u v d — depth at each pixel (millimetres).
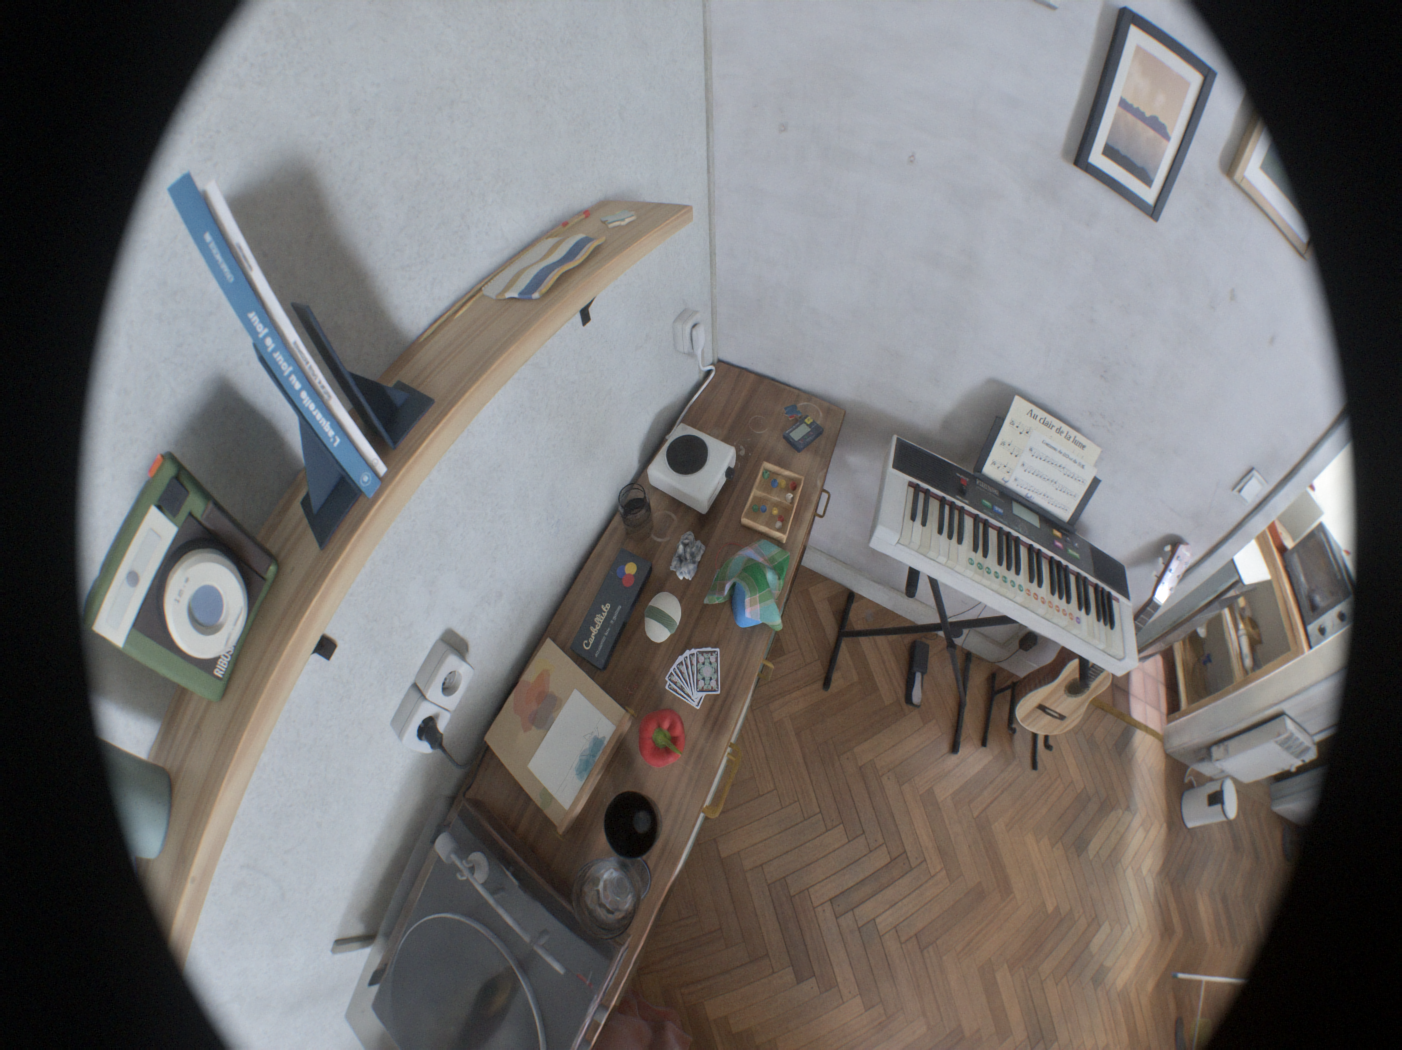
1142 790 933
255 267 90
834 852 1065
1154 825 838
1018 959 766
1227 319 268
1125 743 1058
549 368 531
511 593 601
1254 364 252
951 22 319
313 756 276
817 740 1256
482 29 213
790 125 581
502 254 379
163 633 78
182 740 98
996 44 305
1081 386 577
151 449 86
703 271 864
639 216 424
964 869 975
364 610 335
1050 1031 583
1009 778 1104
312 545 186
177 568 86
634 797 517
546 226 422
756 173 684
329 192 171
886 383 882
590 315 573
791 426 925
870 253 690
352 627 321
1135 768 991
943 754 1188
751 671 656
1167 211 273
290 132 116
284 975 184
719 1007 831
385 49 149
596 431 700
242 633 141
